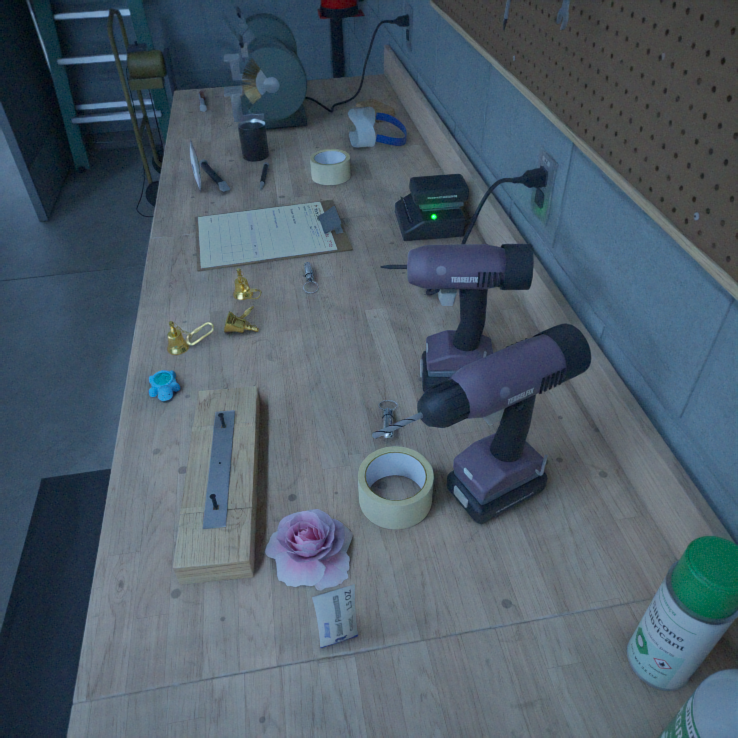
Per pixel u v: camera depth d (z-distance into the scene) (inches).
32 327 103.51
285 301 46.68
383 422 36.62
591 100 32.88
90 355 97.87
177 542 29.88
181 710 25.73
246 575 29.87
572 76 34.53
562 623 28.07
